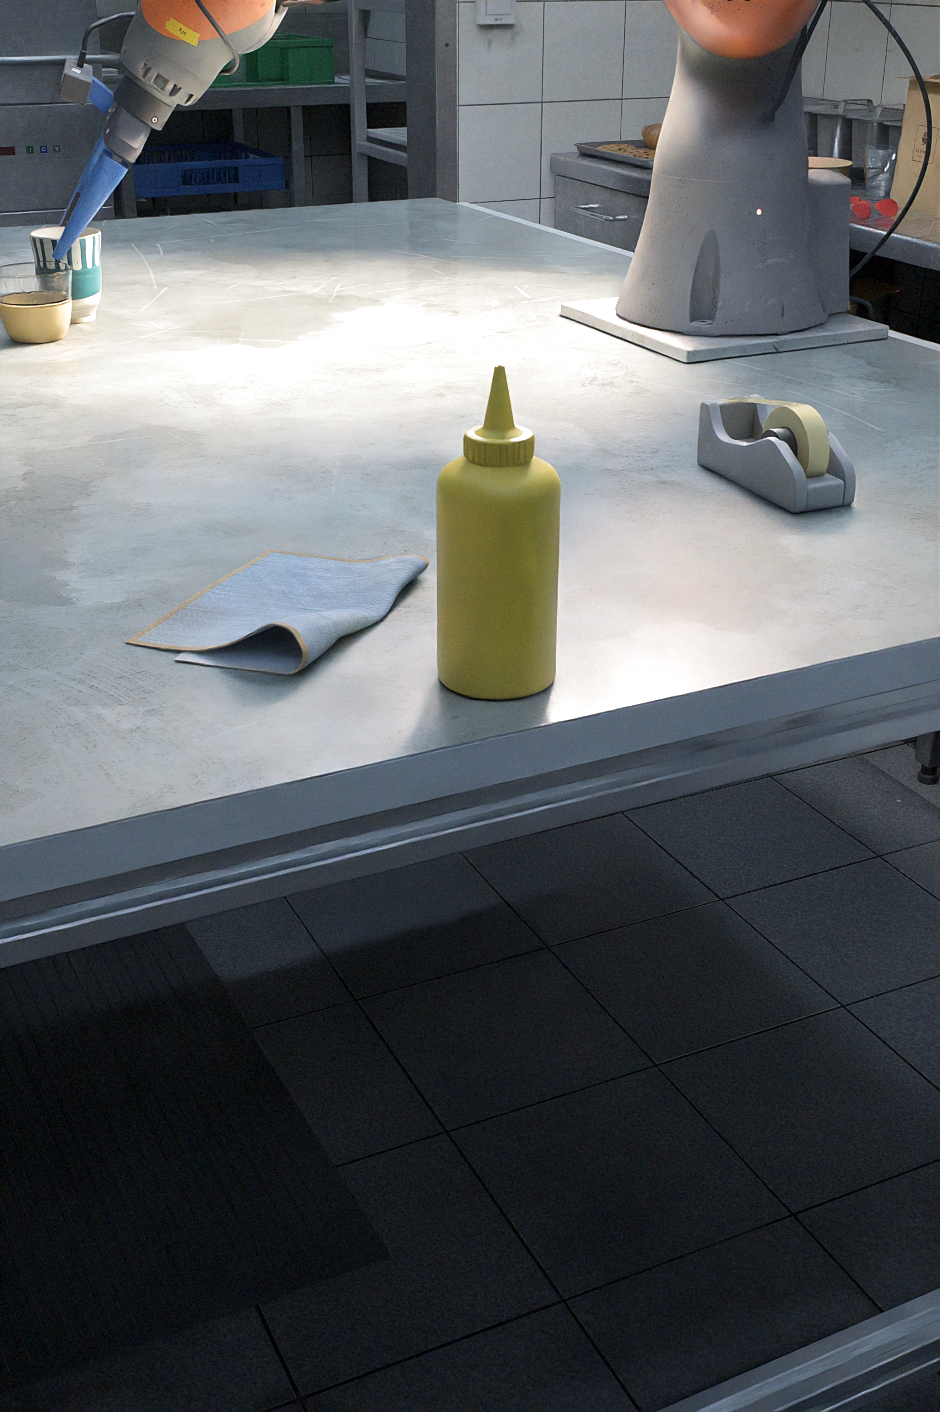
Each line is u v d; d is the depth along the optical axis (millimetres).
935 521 1238
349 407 1533
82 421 1486
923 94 1729
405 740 897
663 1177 1893
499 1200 1858
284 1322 1693
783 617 1061
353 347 1758
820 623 1052
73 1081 2035
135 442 1425
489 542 898
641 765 974
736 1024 2160
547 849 2574
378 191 5866
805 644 1021
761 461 1277
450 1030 2147
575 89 3483
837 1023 2163
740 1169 1905
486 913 2405
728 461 1321
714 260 1736
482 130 3428
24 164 4811
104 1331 1672
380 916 2396
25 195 4847
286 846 880
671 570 1140
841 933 2359
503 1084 2045
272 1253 1772
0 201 4823
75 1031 2130
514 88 3422
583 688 960
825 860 2546
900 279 3422
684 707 958
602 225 3354
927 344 1793
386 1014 2178
